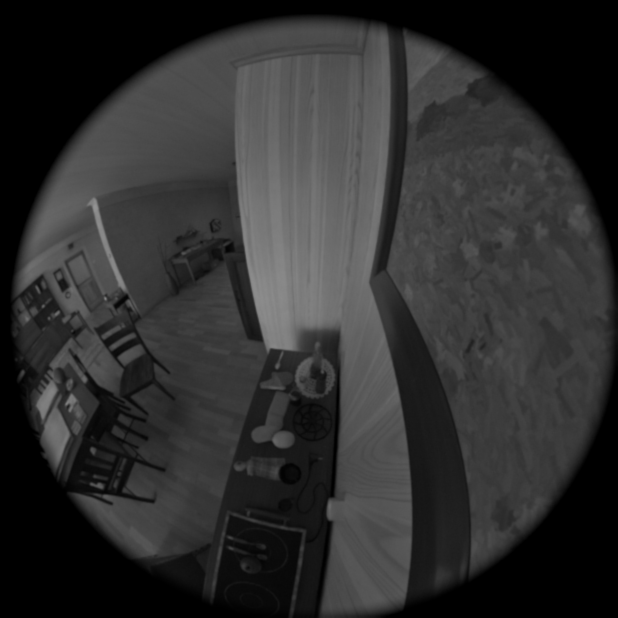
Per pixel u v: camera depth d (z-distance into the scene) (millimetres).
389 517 113
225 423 1335
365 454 273
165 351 1932
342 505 298
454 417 76
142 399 1312
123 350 1124
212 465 1001
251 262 965
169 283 2889
